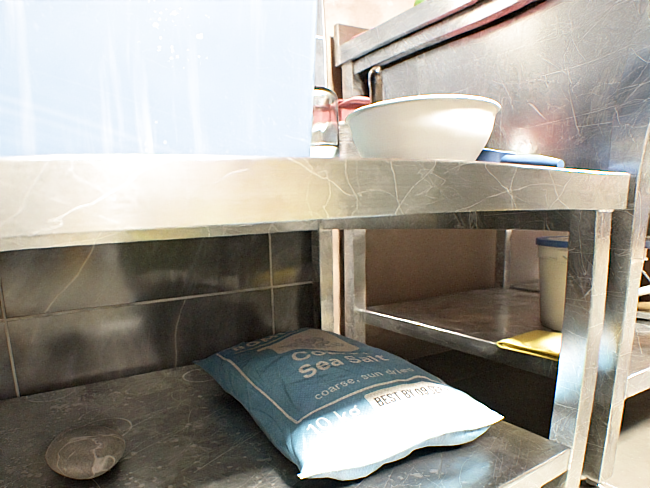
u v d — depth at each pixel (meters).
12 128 0.306
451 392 0.627
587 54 0.617
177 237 0.939
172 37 0.338
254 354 0.750
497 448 0.600
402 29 0.867
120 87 0.331
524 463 0.556
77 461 0.563
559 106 0.662
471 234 1.416
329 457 0.515
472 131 0.444
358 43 0.994
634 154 0.548
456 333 0.928
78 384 0.954
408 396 0.590
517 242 1.525
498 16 0.708
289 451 0.544
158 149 0.354
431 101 0.427
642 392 1.018
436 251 1.361
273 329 1.144
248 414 0.750
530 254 1.569
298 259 1.142
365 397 0.586
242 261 1.074
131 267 0.963
